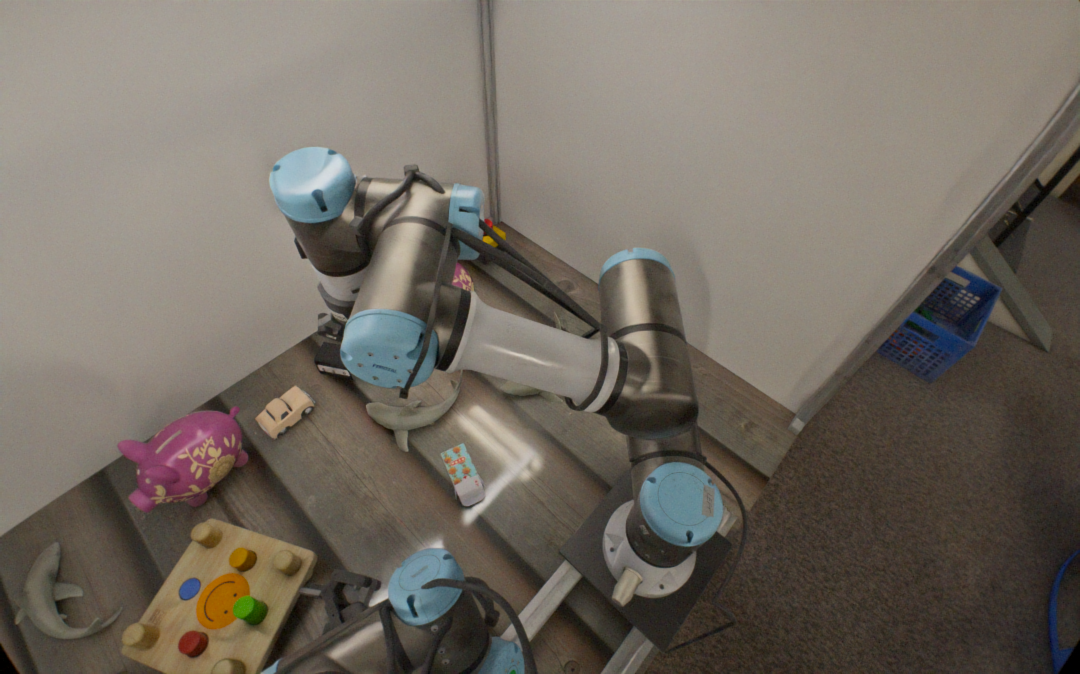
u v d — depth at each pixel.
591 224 0.976
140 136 0.580
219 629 0.604
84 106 0.526
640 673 0.630
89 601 0.659
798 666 1.253
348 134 0.786
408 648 0.391
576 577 0.674
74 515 0.731
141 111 0.568
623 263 0.464
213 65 0.597
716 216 0.762
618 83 0.748
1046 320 2.046
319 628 0.651
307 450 0.811
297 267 0.853
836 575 1.395
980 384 1.829
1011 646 1.281
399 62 0.783
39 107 0.498
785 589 1.369
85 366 0.675
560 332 0.376
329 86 0.720
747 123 0.646
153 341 0.730
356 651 0.384
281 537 0.723
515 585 0.692
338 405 0.866
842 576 1.393
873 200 0.591
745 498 0.780
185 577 0.639
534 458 0.815
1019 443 1.675
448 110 0.911
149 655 0.582
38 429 0.671
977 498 1.548
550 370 0.361
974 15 0.439
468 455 0.791
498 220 1.191
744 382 0.921
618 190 0.874
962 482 1.581
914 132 0.523
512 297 1.040
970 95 0.474
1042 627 1.307
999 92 0.457
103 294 0.644
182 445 0.685
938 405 1.766
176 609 0.615
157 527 0.726
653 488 0.542
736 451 0.831
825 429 1.693
